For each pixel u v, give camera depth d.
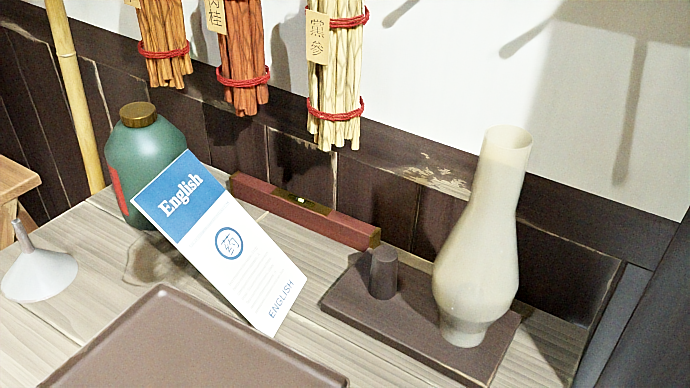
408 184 0.685
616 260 0.584
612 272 0.594
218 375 0.570
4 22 1.001
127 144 0.675
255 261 0.630
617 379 0.663
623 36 0.471
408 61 0.594
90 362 0.578
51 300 0.645
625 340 0.627
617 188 0.543
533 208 0.606
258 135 0.789
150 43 0.687
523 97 0.546
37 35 0.964
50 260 0.658
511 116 0.563
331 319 0.634
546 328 0.632
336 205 0.780
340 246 0.729
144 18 0.667
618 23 0.468
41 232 0.734
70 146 1.114
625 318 0.616
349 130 0.606
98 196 0.796
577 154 0.547
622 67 0.484
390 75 0.616
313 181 0.776
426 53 0.578
